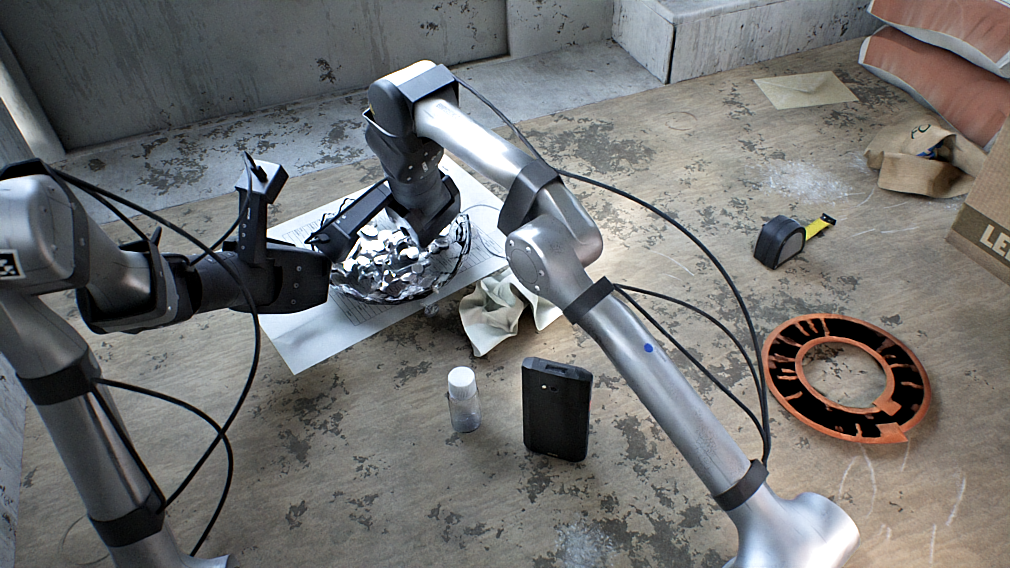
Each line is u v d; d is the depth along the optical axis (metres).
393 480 0.834
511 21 1.484
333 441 0.874
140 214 1.194
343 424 0.891
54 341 0.491
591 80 1.467
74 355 0.501
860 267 1.065
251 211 0.828
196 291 0.781
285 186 1.238
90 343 0.995
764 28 1.454
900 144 1.267
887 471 0.828
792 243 1.049
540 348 0.970
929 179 1.164
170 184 1.250
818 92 1.408
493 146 0.685
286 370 0.953
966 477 0.820
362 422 0.892
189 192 1.233
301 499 0.820
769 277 1.055
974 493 0.806
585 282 0.671
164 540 0.587
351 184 1.238
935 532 0.775
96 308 0.653
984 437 0.856
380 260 1.076
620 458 0.848
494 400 0.911
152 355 0.977
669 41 1.391
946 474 0.823
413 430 0.882
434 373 0.944
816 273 1.058
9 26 1.176
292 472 0.845
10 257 0.443
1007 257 1.019
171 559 0.596
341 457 0.858
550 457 0.851
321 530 0.793
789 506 0.648
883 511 0.793
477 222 1.157
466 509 0.807
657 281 1.054
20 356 0.482
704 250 0.637
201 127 1.376
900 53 1.365
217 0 1.274
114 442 0.535
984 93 1.250
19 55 1.215
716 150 1.283
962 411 0.883
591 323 0.672
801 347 0.939
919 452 0.844
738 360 0.947
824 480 0.822
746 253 1.092
